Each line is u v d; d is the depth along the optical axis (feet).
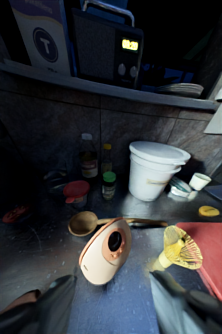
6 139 1.220
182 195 1.378
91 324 0.515
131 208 1.104
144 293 0.605
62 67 1.008
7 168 0.964
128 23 5.633
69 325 0.509
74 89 1.003
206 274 0.694
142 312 0.555
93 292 0.586
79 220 0.898
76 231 0.811
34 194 1.143
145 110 1.244
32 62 0.962
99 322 0.520
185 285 0.658
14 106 1.063
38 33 0.893
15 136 1.213
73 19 0.918
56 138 1.280
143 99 1.082
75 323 0.513
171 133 1.472
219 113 1.352
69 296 0.168
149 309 0.566
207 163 1.933
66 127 1.224
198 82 1.430
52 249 0.727
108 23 0.943
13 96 1.022
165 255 0.659
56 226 0.859
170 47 6.840
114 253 0.481
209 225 1.004
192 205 1.267
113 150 1.488
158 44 6.676
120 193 1.299
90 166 1.191
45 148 1.333
